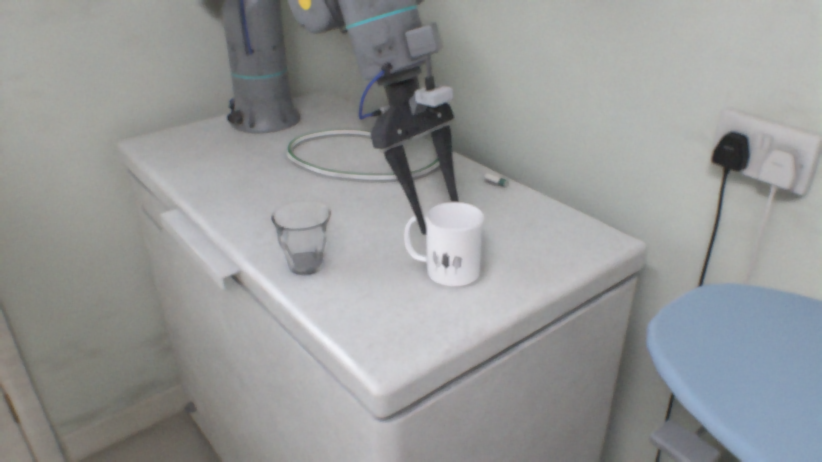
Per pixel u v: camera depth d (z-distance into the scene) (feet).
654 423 4.348
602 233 3.547
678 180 3.602
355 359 2.686
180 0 4.733
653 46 3.452
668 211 3.720
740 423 2.248
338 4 2.903
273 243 3.465
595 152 3.994
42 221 4.738
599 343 3.568
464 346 2.777
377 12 2.711
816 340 2.624
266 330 3.395
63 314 5.119
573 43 3.853
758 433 2.208
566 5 3.802
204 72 5.064
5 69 4.206
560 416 3.629
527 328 3.022
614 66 3.684
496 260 3.319
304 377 3.172
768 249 3.318
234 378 4.261
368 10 2.712
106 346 5.468
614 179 3.948
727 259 3.523
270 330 3.343
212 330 4.299
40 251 4.814
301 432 3.506
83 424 5.622
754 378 2.439
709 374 2.460
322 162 4.346
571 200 4.281
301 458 3.669
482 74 4.545
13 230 4.634
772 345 2.600
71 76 4.476
